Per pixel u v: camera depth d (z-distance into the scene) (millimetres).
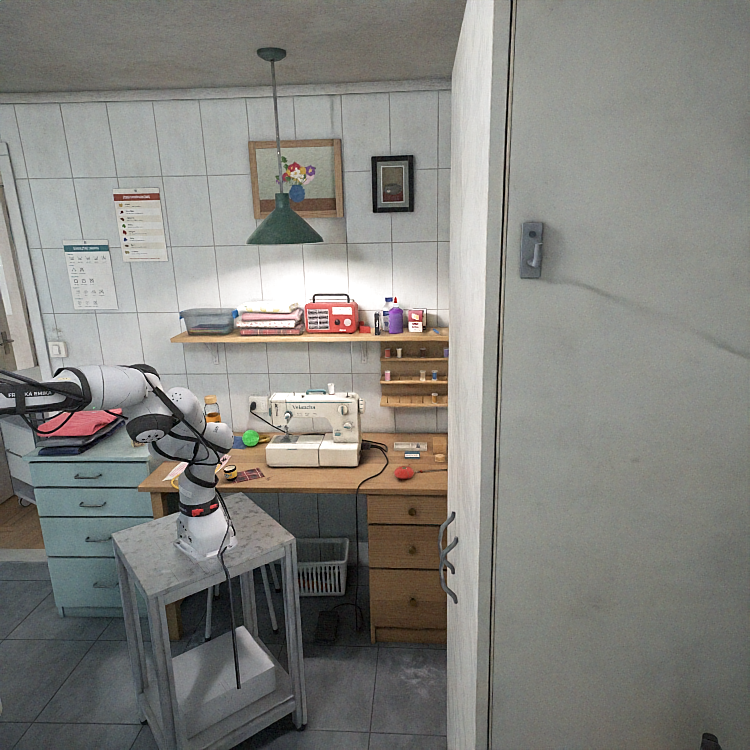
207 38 1789
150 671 2383
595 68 596
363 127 2462
